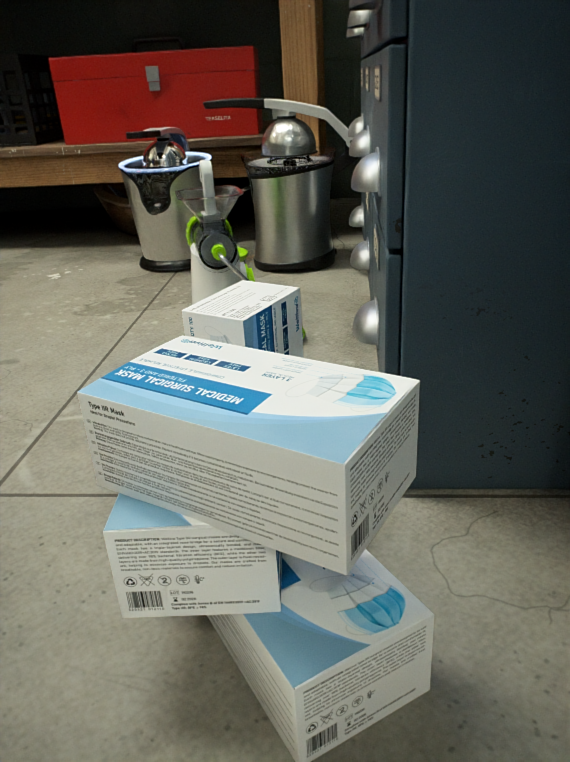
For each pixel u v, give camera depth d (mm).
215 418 344
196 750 391
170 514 381
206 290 1054
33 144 1540
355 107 1941
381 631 379
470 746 384
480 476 607
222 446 337
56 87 1448
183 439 351
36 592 521
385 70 516
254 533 352
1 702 429
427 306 538
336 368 394
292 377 384
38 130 1630
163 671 445
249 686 430
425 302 537
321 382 376
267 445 320
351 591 410
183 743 396
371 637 375
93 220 1947
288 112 1242
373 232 785
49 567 547
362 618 389
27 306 1210
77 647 468
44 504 631
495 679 425
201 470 354
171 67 1428
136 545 376
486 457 598
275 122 1251
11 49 1944
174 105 1462
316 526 325
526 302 530
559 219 499
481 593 494
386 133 515
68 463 697
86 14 1886
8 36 1929
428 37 451
